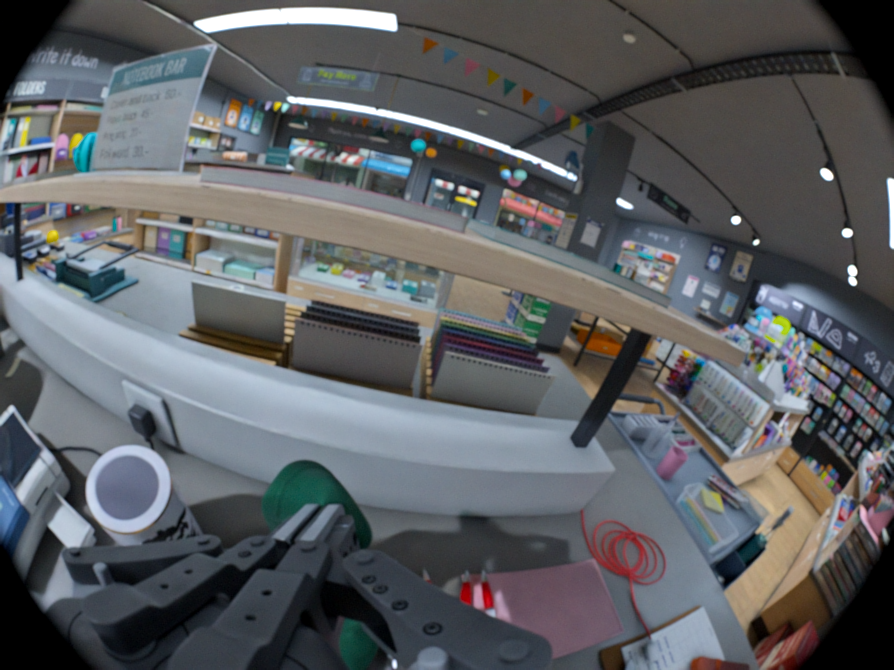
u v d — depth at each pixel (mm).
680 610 208
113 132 160
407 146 6691
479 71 2534
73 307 251
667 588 255
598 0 914
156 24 900
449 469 321
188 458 287
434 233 160
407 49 2314
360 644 153
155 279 665
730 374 1529
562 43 1562
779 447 1543
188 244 1892
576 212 3132
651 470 583
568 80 2107
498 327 670
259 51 2309
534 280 176
